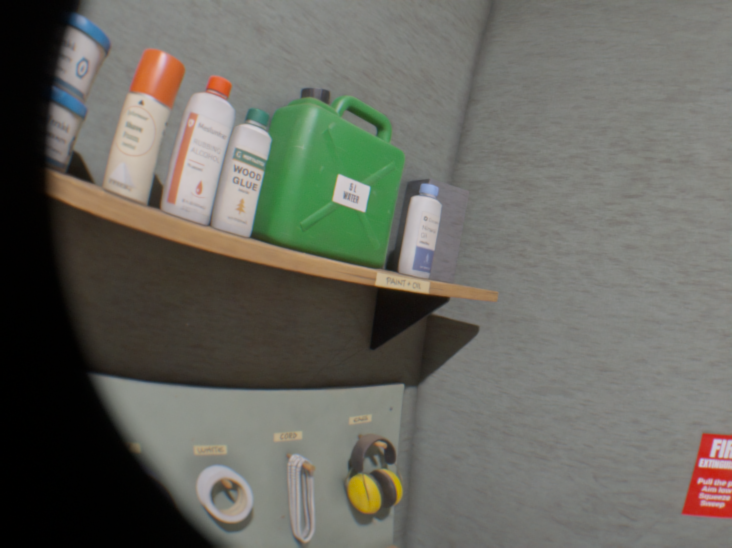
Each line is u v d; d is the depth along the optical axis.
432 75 1.058
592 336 0.906
